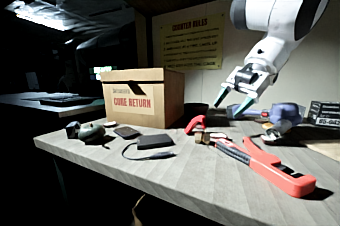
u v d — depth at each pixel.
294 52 0.625
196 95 0.872
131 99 0.515
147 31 0.873
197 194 0.205
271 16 0.276
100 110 0.786
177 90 0.589
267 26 0.297
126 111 0.538
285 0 0.250
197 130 0.481
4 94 1.570
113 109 0.563
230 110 0.593
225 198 0.198
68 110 0.620
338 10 0.541
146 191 0.247
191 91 0.880
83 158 0.318
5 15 7.580
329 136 0.421
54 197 1.094
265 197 0.199
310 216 0.170
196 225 0.561
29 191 1.157
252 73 0.321
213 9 0.725
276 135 0.367
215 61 0.774
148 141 0.363
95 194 0.808
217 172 0.255
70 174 0.488
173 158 0.303
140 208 0.639
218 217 0.192
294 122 0.410
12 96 1.312
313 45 0.593
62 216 0.937
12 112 0.949
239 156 0.283
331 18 0.554
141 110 0.509
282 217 0.169
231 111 0.591
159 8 0.775
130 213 0.851
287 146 0.357
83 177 0.728
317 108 0.519
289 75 0.651
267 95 0.707
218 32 0.735
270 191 0.210
